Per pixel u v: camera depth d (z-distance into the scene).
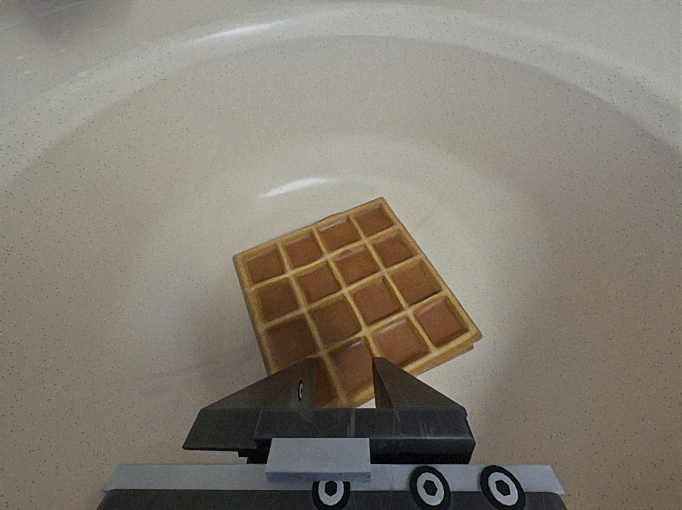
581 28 0.197
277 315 0.225
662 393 0.148
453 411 0.066
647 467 0.138
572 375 0.196
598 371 0.185
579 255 0.215
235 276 0.281
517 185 0.253
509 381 0.220
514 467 0.059
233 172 0.295
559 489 0.056
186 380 0.227
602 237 0.198
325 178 0.330
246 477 0.060
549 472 0.058
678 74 0.165
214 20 0.222
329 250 0.253
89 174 0.196
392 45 0.238
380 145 0.312
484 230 0.281
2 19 0.226
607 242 0.195
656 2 0.214
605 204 0.194
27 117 0.167
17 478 0.127
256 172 0.306
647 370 0.159
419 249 0.245
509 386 0.218
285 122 0.289
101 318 0.205
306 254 0.253
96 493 0.150
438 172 0.301
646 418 0.150
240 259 0.245
